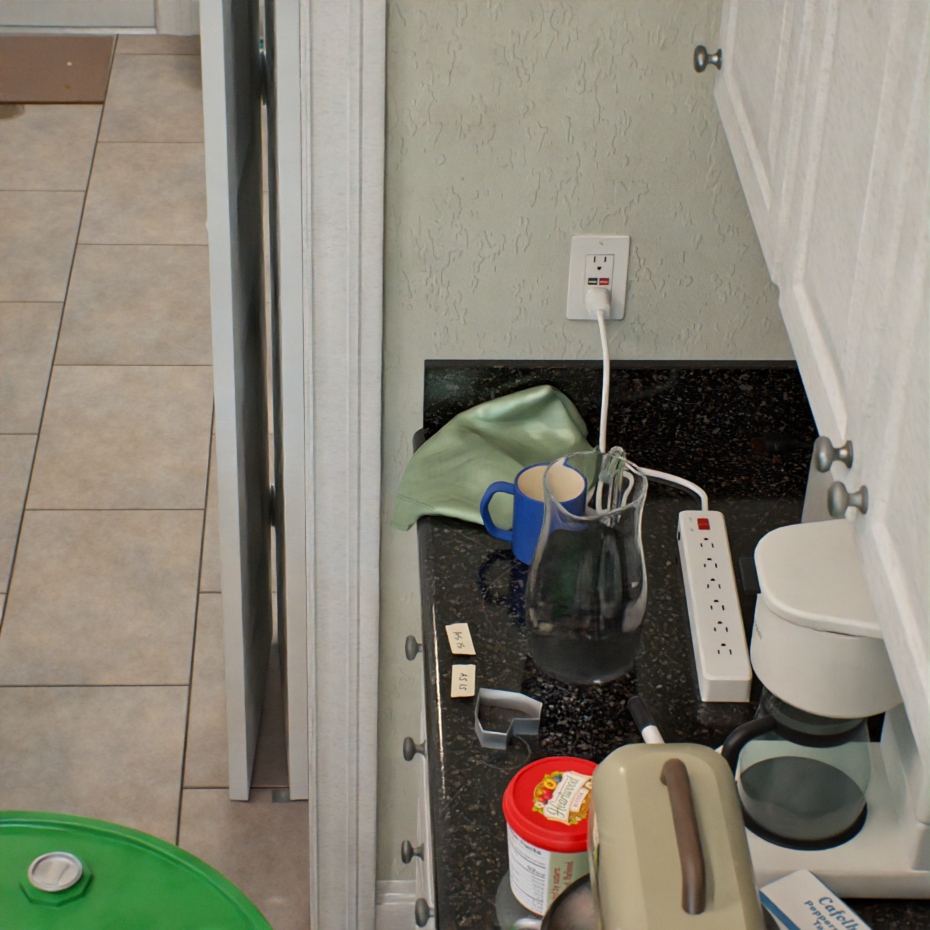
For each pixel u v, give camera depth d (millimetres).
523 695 2354
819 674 2020
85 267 4926
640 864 1710
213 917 2157
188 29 5938
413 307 2706
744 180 2295
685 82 2556
